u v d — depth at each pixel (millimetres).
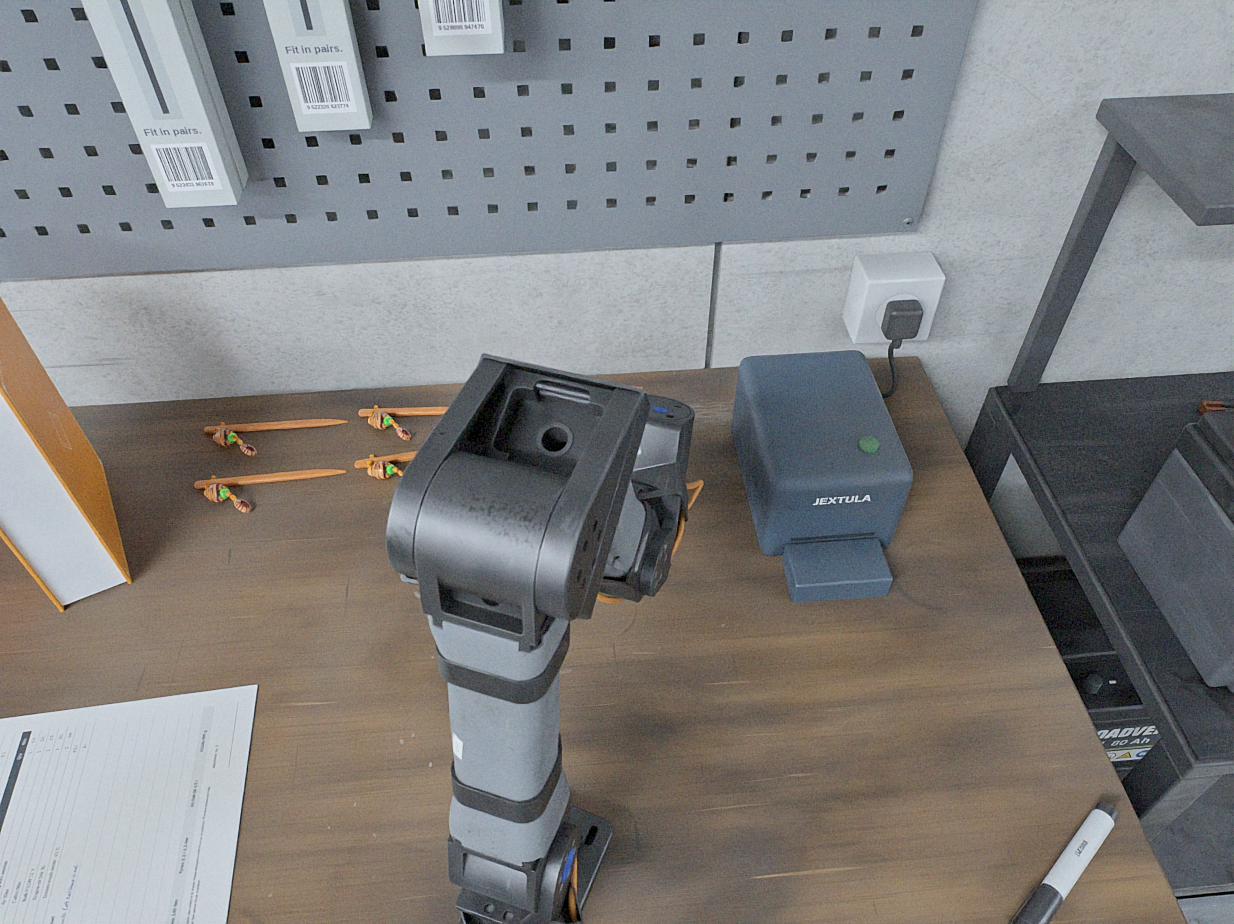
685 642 813
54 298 928
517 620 421
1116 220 975
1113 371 1140
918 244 975
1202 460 812
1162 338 1106
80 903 662
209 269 920
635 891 669
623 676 790
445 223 883
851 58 801
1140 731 1116
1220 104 849
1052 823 702
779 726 758
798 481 800
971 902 663
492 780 497
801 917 656
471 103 800
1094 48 835
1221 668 815
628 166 857
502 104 803
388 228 882
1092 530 963
